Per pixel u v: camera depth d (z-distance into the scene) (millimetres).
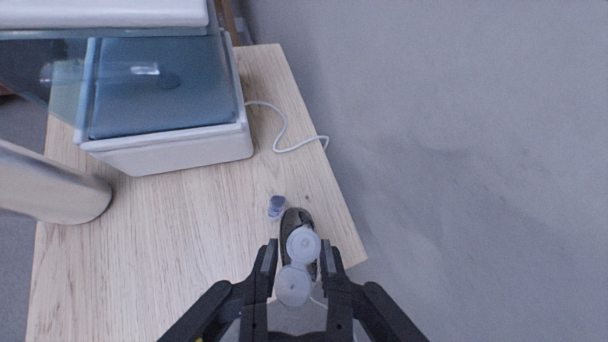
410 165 243
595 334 128
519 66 130
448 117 183
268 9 656
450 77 172
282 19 550
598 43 100
